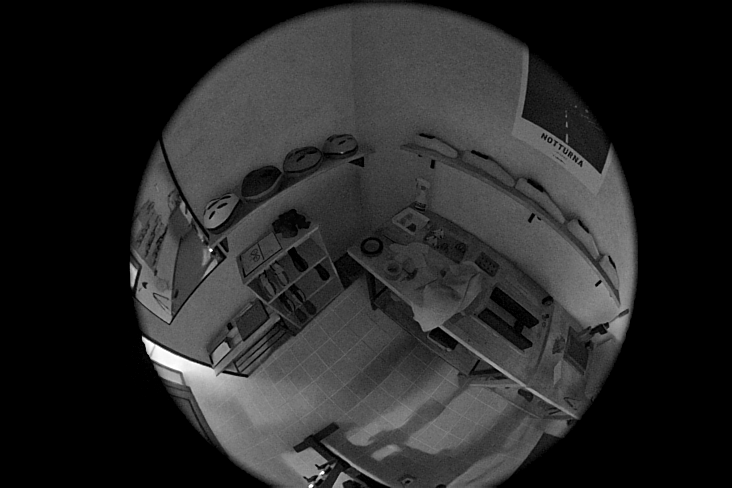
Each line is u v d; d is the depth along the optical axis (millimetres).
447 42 266
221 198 538
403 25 246
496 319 575
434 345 1189
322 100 738
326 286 1732
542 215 445
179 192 351
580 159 249
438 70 439
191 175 387
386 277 806
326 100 756
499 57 199
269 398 978
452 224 1044
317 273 1494
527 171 519
